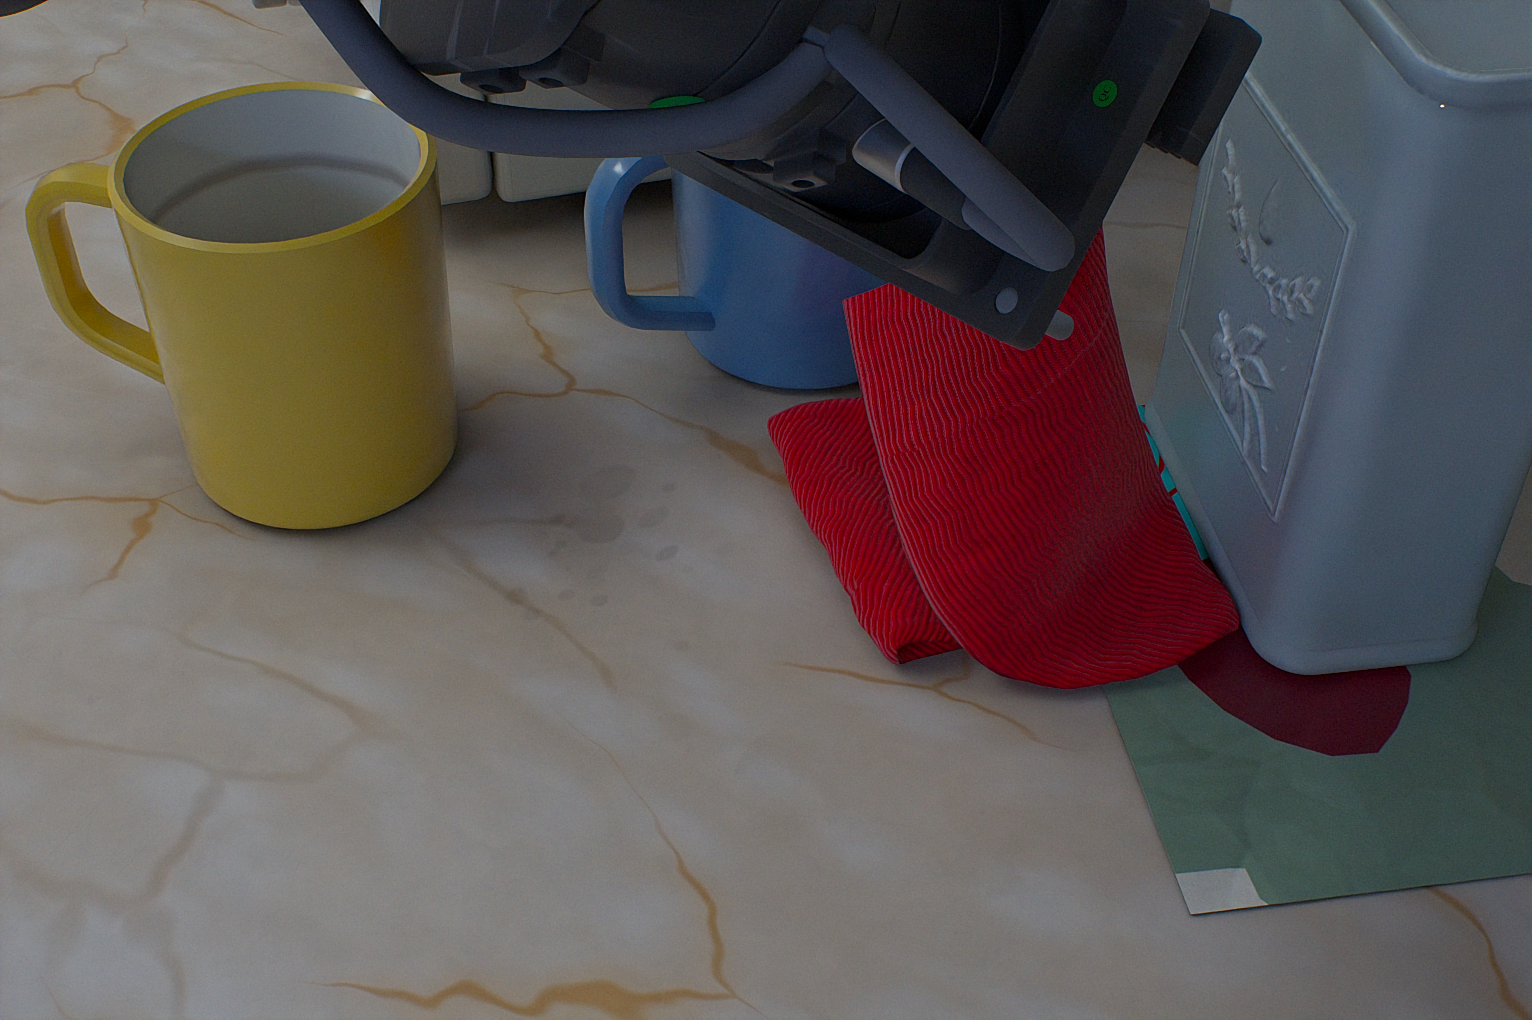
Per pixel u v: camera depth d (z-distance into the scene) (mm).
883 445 456
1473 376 411
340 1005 398
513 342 574
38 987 400
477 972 404
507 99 582
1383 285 395
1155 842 433
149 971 403
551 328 580
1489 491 436
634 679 470
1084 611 475
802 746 454
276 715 459
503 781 444
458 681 468
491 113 292
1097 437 443
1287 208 433
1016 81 318
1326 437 426
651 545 507
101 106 677
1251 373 460
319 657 474
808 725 459
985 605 456
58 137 661
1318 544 444
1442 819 438
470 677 469
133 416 545
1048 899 421
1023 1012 399
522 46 270
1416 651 469
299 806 438
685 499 521
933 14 319
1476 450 427
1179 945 412
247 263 444
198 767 446
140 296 475
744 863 427
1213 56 335
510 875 424
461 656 475
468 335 577
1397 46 371
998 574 453
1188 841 433
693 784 444
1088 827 436
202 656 473
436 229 480
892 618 470
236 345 462
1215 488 495
